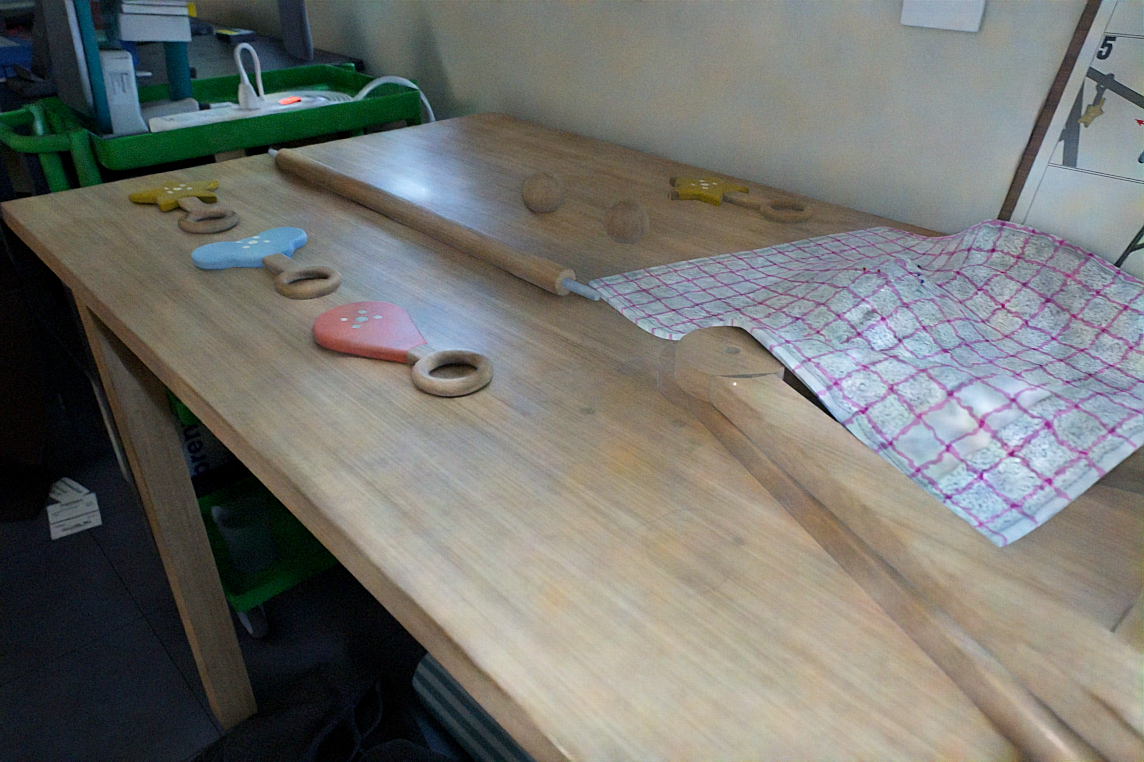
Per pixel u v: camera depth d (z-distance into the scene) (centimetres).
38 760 112.2
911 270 57.6
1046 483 40.1
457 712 114.9
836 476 37.5
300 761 98.7
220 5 174.4
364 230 75.2
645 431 47.1
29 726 116.8
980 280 58.9
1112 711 26.8
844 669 32.7
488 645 33.7
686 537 39.3
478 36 116.3
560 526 40.0
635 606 35.5
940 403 42.9
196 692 121.6
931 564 32.8
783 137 85.9
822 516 38.1
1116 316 53.6
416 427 47.4
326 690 106.2
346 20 140.2
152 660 126.7
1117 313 53.6
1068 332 55.0
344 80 124.7
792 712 30.9
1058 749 27.8
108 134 98.9
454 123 110.3
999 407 42.1
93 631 131.7
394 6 128.6
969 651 31.2
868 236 72.5
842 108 80.0
